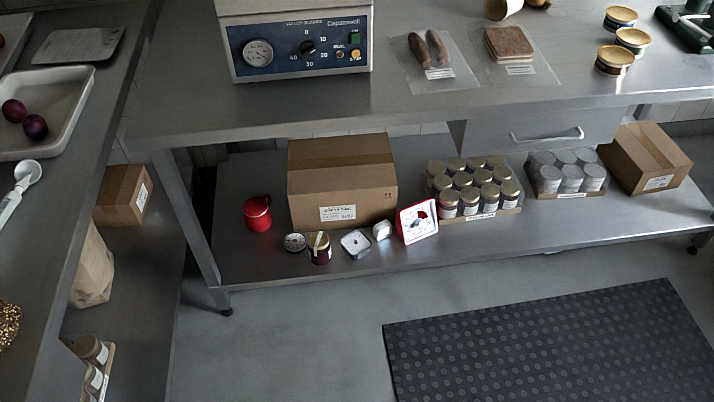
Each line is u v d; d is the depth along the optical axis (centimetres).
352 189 159.5
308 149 172.4
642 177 175.3
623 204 180.7
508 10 134.6
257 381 158.1
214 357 163.6
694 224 174.1
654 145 183.0
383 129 207.6
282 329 170.4
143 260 165.7
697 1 136.6
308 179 162.7
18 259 85.9
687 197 182.8
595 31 136.5
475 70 123.5
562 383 156.1
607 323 169.9
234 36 107.8
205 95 117.5
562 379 156.9
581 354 162.5
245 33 107.7
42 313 78.7
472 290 180.2
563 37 134.2
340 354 164.2
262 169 194.3
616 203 181.1
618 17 133.6
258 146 205.0
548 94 116.8
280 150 201.6
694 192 184.5
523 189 186.1
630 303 175.0
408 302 177.1
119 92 119.1
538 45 131.4
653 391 153.5
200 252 144.6
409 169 193.7
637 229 172.8
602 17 141.9
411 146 202.5
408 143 203.8
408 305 176.3
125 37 136.3
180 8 147.1
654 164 176.4
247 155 199.8
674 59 127.2
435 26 138.1
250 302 177.5
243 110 113.5
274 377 159.0
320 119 111.0
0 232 90.0
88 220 95.8
